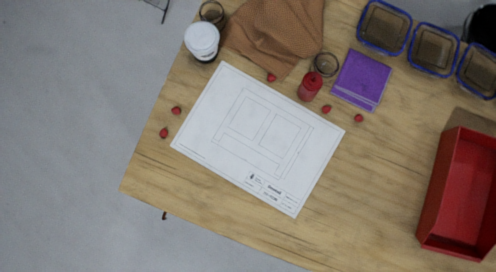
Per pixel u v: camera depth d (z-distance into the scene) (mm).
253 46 1545
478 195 1497
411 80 1540
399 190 1505
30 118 2526
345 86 1530
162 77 2544
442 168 1422
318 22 1544
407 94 1535
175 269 2446
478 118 1527
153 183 1510
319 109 1531
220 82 1539
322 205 1501
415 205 1500
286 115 1528
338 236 1492
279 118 1527
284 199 1503
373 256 1485
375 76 1533
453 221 1489
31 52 2562
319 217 1498
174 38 2565
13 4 2593
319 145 1519
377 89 1529
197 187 1508
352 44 1552
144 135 1524
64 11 2585
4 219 2471
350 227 1494
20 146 2511
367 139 1521
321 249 1488
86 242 2460
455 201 1495
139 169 1514
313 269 1482
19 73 2551
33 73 2550
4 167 2499
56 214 2474
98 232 2465
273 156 1516
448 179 1366
